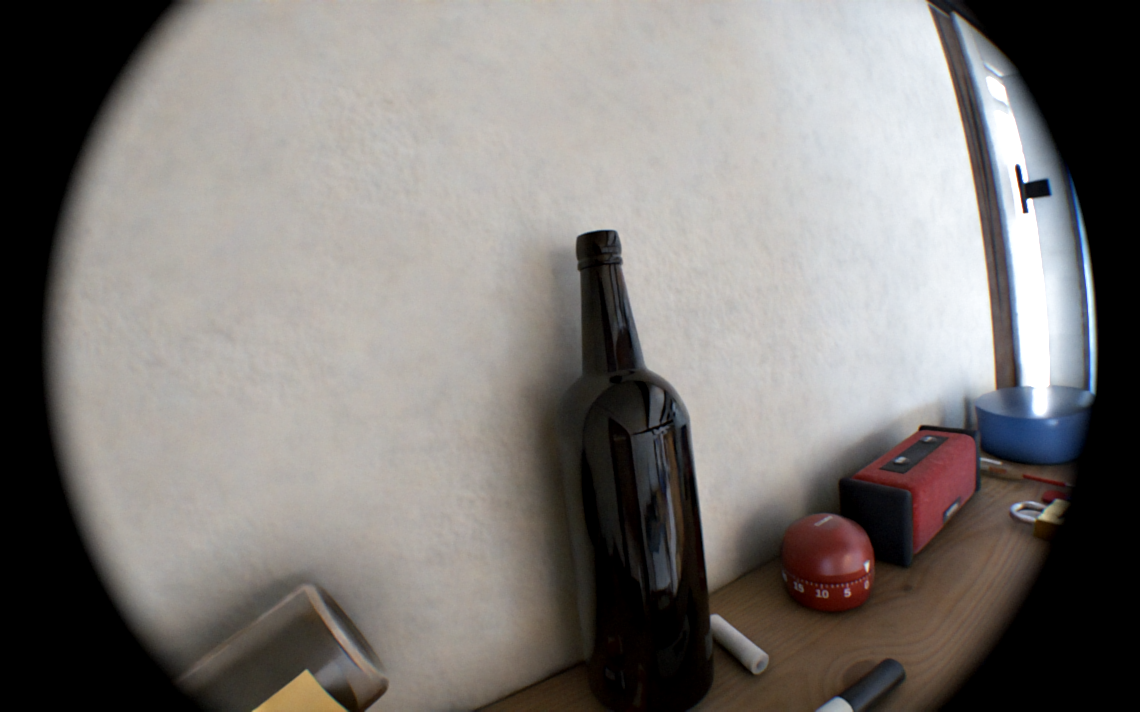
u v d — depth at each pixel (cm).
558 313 29.6
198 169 20.9
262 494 22.1
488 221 27.6
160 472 20.0
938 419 51.8
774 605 31.9
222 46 21.1
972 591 27.4
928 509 33.1
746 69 37.6
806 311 40.3
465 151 27.0
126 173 19.3
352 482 24.1
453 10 26.6
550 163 29.4
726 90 36.4
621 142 31.8
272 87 22.3
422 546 25.7
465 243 26.9
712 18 36.1
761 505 37.6
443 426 26.3
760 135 38.1
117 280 19.2
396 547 25.0
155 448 20.0
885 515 32.9
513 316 28.2
